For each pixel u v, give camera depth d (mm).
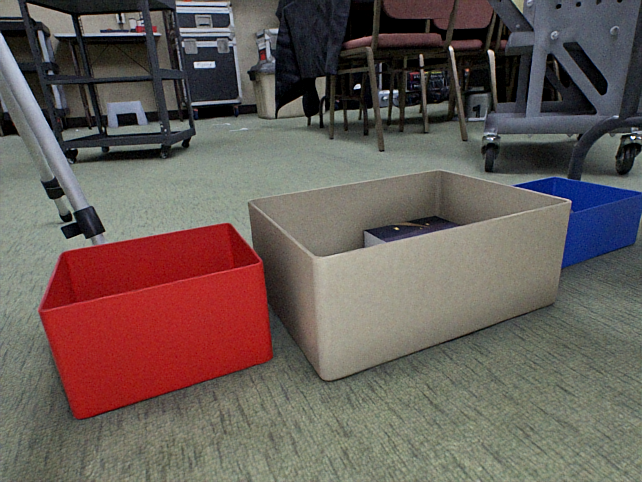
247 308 432
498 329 500
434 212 732
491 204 617
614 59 1090
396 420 375
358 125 2899
